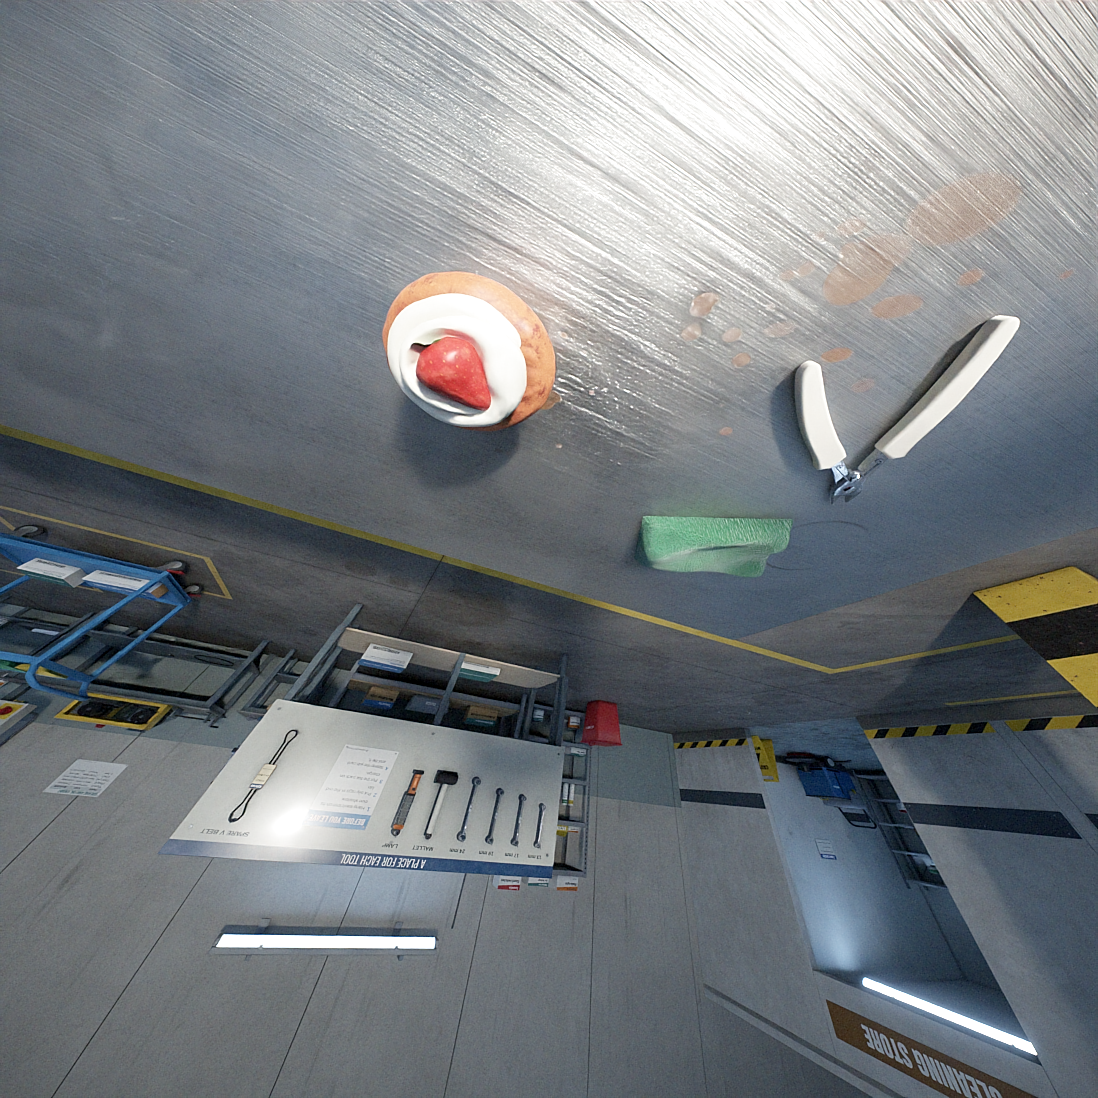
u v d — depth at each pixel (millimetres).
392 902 2956
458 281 126
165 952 2390
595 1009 2999
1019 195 123
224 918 2575
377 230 150
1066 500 225
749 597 364
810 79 109
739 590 355
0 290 187
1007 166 118
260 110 126
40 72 124
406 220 146
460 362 129
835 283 148
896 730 3097
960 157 118
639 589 374
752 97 112
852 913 4431
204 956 2438
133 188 147
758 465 228
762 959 3112
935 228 132
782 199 130
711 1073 3012
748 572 294
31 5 113
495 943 3031
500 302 130
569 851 3698
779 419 201
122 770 2862
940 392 172
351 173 137
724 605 383
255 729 1673
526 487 267
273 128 129
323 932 2709
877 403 188
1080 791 2215
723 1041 3177
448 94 118
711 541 257
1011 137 114
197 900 2582
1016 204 125
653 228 140
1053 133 112
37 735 2813
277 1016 2393
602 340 176
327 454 261
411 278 163
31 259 173
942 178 122
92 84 125
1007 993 2098
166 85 123
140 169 142
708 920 3617
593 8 103
